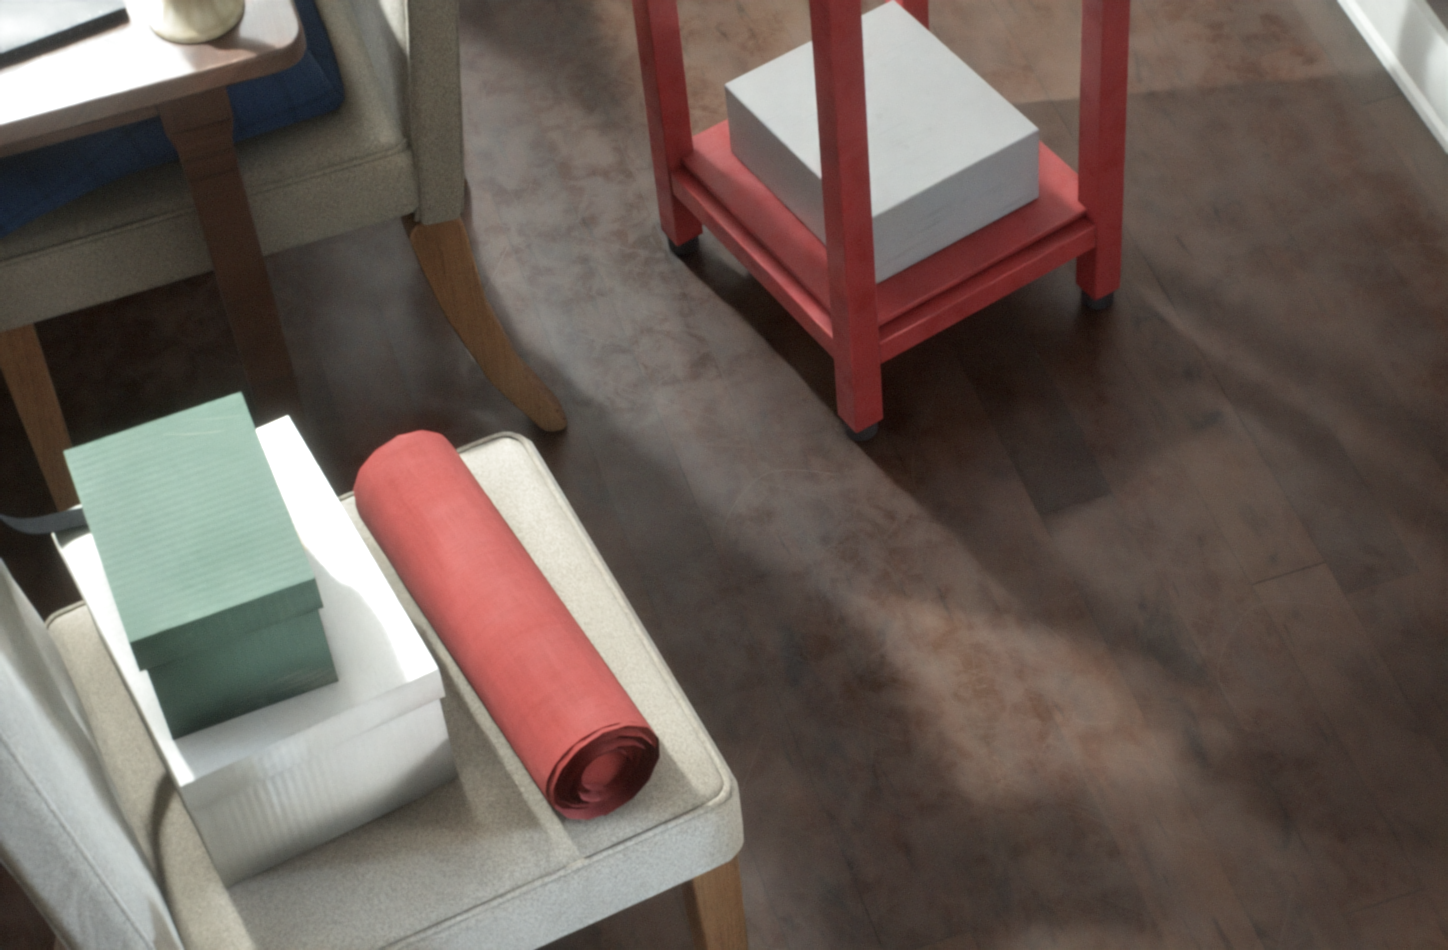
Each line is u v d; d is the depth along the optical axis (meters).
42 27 2.556
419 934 2.303
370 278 3.421
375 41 2.908
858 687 2.998
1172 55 3.564
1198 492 3.128
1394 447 3.148
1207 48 3.567
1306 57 3.545
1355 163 3.424
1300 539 3.078
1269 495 3.118
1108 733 2.939
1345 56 3.541
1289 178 3.416
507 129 3.566
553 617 2.360
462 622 2.372
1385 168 3.415
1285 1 3.611
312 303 3.402
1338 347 3.244
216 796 2.239
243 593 2.157
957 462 3.179
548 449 3.233
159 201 2.847
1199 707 2.951
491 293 3.392
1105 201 3.177
